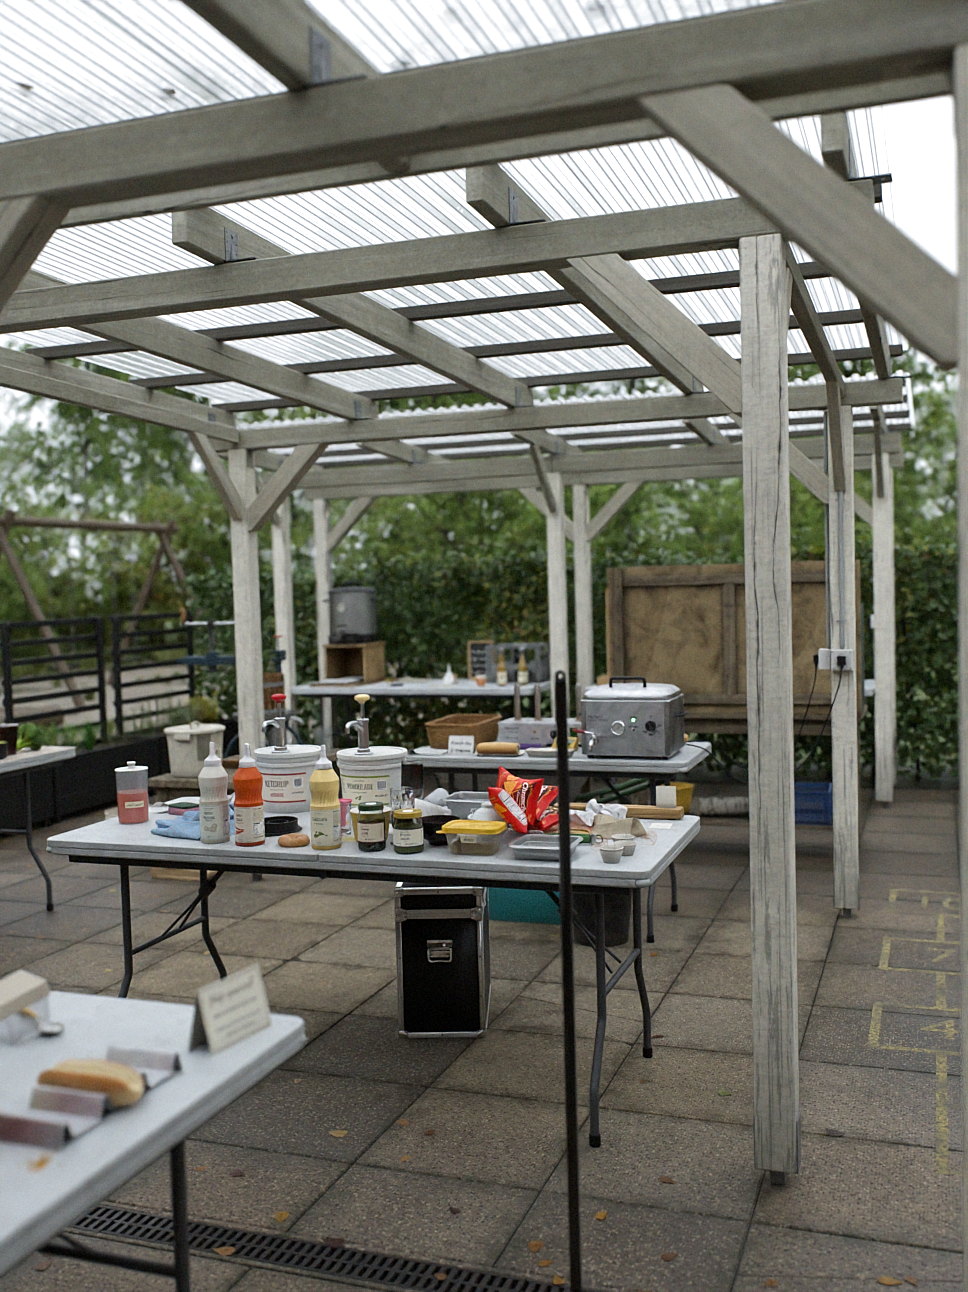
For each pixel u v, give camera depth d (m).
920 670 8.582
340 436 5.961
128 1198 3.038
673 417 5.417
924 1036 3.942
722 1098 3.520
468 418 5.736
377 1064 3.841
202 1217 2.943
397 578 9.759
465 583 9.672
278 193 2.380
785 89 1.734
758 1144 2.993
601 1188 3.021
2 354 4.841
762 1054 2.978
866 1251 2.710
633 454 8.124
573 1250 2.309
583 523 8.939
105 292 3.482
